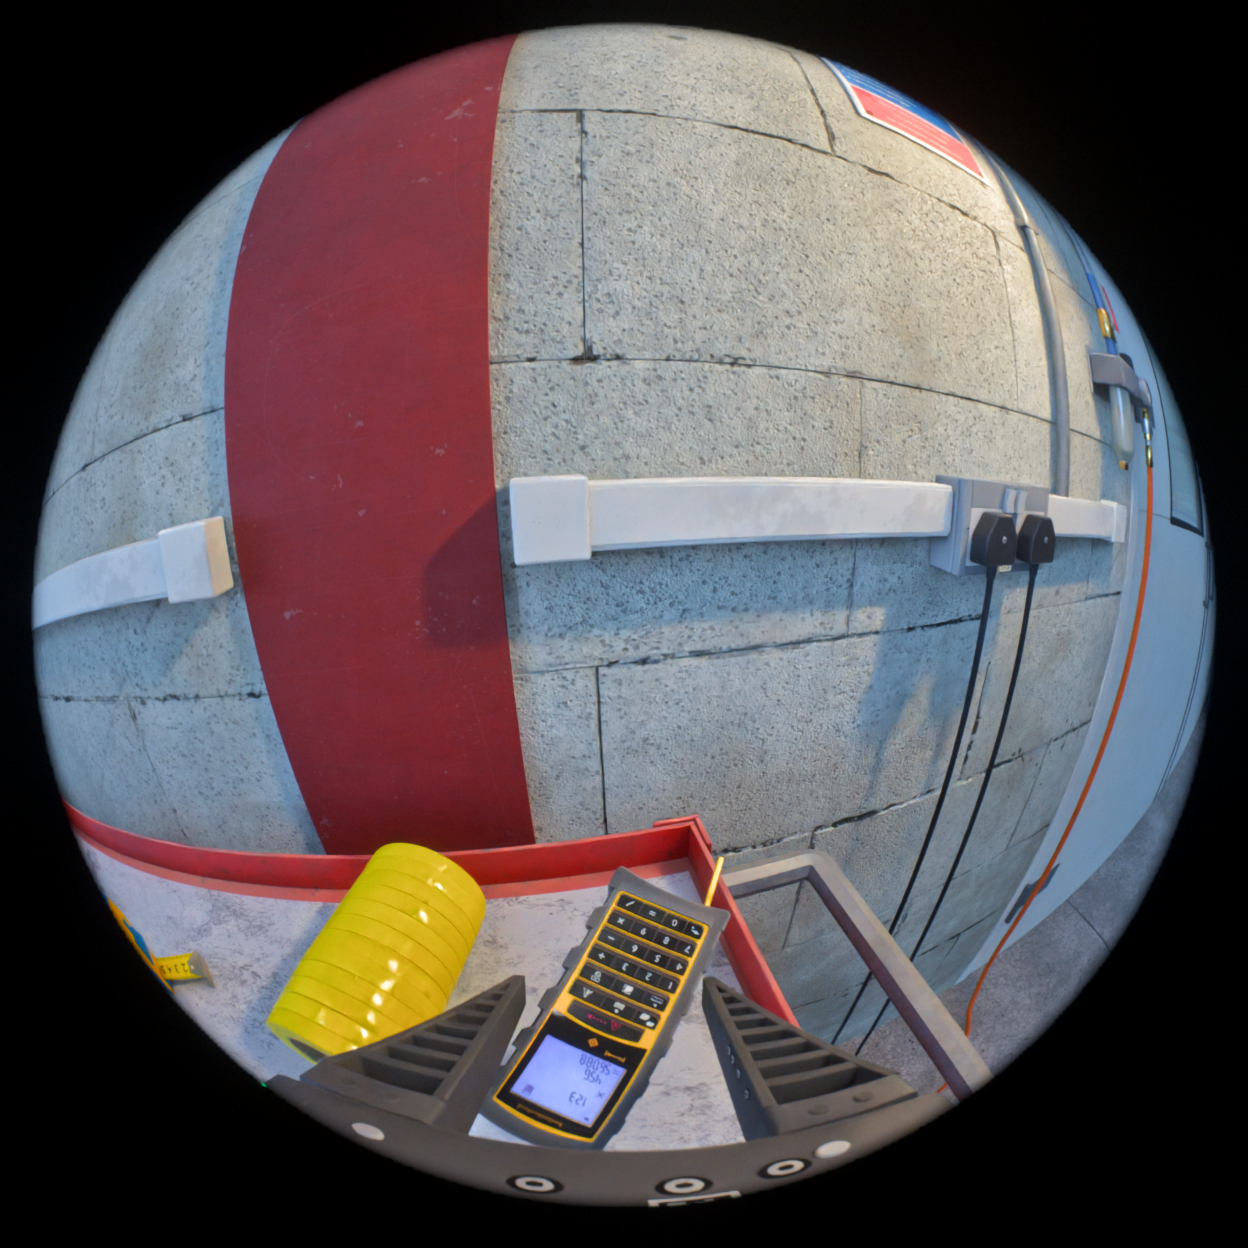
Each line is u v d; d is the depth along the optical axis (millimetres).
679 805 459
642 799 448
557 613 379
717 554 391
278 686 342
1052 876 802
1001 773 576
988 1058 561
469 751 390
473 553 346
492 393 323
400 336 291
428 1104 61
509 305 306
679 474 366
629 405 344
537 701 397
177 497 287
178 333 244
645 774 440
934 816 466
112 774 326
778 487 352
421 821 401
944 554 410
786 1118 59
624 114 265
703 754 446
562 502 323
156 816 351
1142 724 742
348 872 294
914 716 494
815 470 386
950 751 529
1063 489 430
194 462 283
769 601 412
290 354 275
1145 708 722
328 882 293
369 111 208
